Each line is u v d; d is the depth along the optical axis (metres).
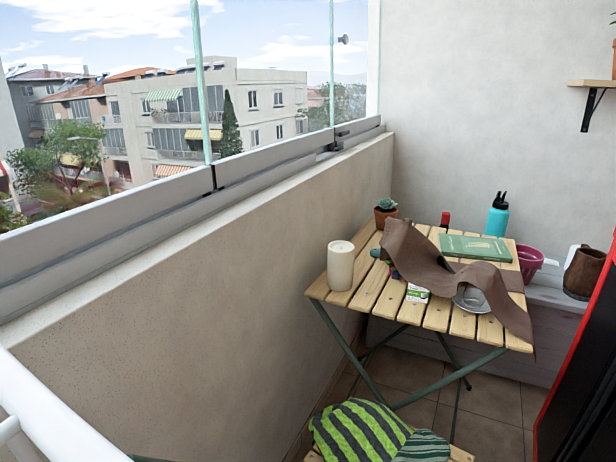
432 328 0.681
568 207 1.342
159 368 0.483
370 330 1.531
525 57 1.232
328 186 0.960
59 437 0.099
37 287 0.352
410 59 1.452
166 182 0.525
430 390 0.780
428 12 1.343
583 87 1.169
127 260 0.461
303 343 0.989
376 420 0.679
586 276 1.026
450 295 0.706
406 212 1.729
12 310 0.330
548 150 1.309
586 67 1.141
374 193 1.432
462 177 1.530
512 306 0.680
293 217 0.799
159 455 0.504
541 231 1.432
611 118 1.157
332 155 1.075
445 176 1.568
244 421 0.743
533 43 1.200
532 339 0.617
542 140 1.308
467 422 1.157
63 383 0.347
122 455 0.097
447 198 1.600
